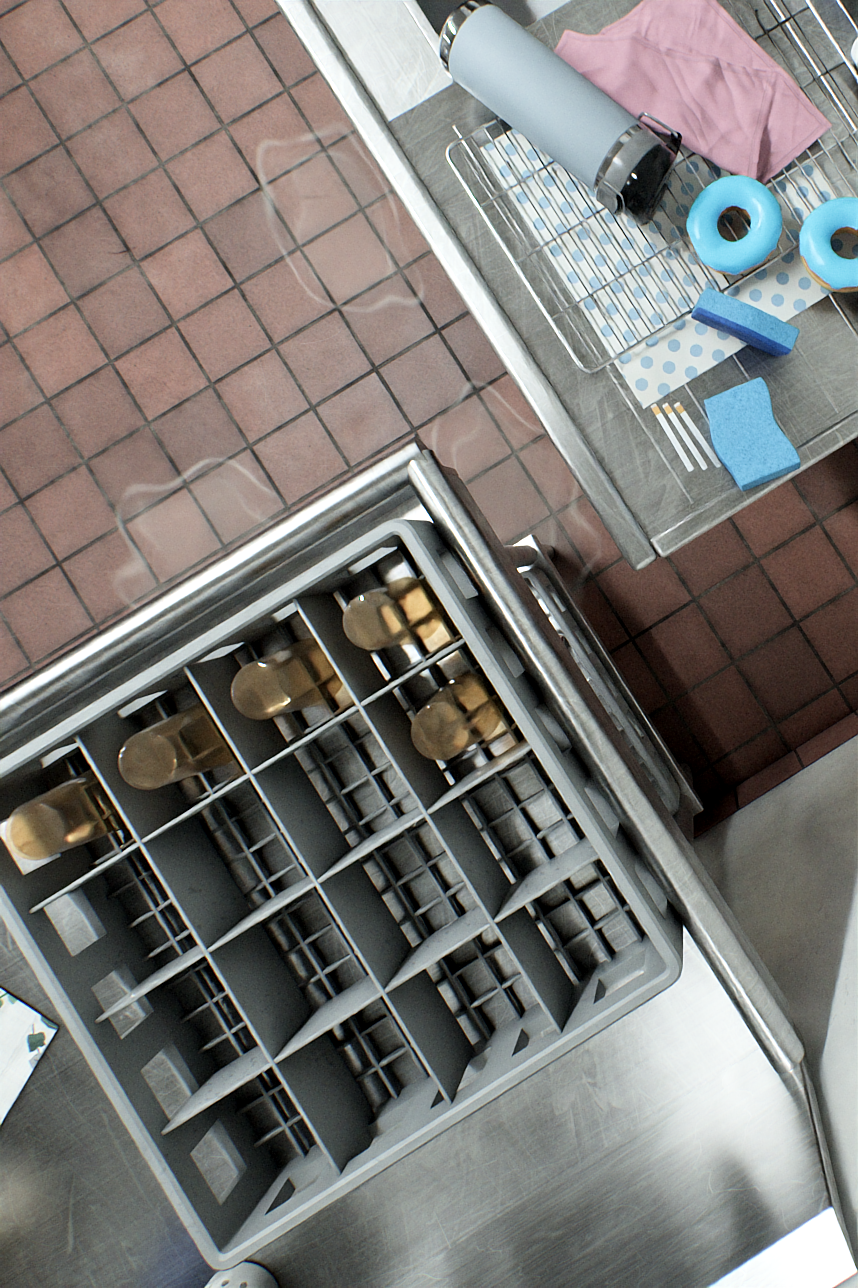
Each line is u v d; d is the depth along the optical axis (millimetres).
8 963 811
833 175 832
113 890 814
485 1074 736
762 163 815
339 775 820
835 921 996
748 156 799
